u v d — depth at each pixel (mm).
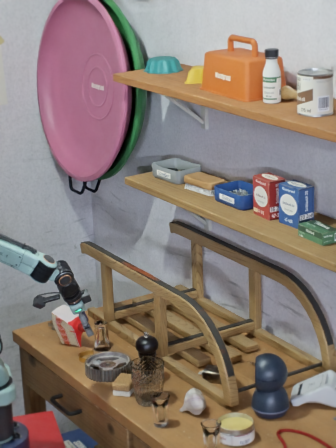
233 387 2642
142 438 2598
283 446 2486
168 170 3122
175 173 3097
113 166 3463
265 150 2958
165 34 3270
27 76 3645
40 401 3217
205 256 3317
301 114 2507
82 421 2878
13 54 3601
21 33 3599
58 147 3616
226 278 3241
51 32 3580
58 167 3786
